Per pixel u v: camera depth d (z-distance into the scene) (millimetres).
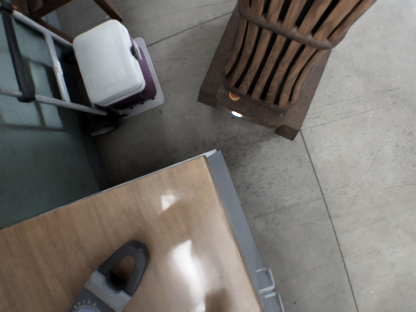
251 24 591
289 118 1063
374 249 1169
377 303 1172
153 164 1255
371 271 1172
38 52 1036
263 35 616
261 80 883
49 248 349
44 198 810
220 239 326
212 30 1213
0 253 358
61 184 920
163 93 1241
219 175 673
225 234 325
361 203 1170
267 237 1215
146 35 1242
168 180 330
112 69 956
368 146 1161
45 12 959
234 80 948
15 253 355
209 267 328
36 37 1051
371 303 1175
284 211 1205
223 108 1062
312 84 1050
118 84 956
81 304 306
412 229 1149
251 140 1210
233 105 1014
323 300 1197
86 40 963
